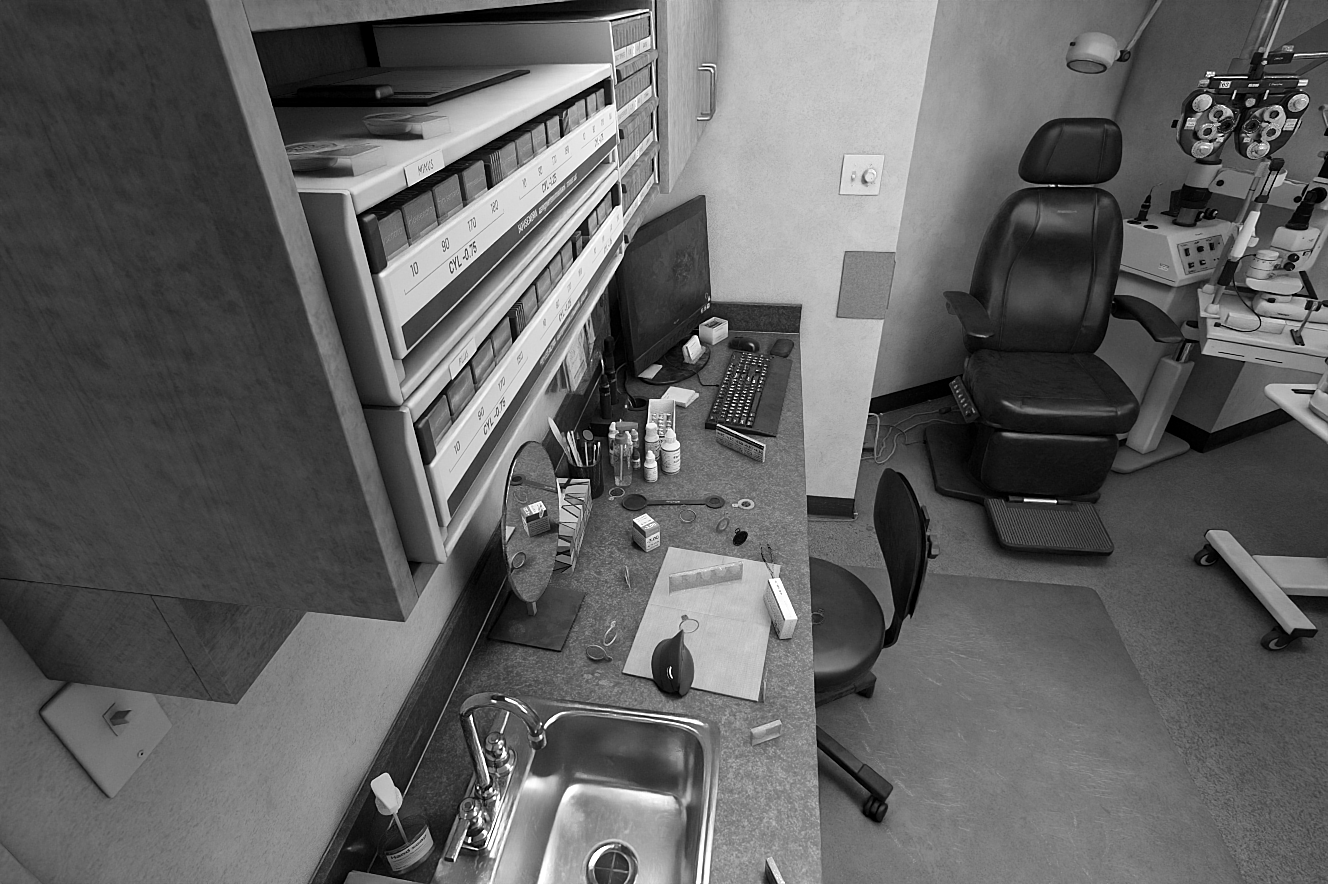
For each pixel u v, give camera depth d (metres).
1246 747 1.931
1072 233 2.555
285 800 0.802
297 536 0.384
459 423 0.427
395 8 0.358
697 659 1.240
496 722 1.147
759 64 1.972
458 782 1.065
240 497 0.374
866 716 2.040
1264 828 1.748
